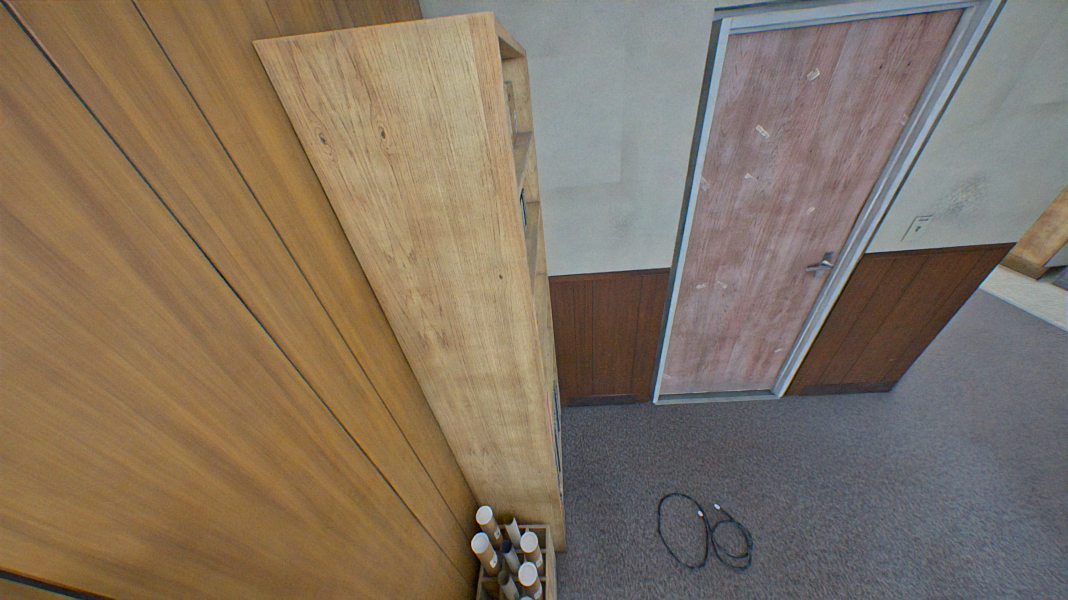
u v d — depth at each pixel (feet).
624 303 5.650
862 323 5.862
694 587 4.679
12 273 0.752
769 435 6.415
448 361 2.576
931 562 4.665
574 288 5.473
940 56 3.706
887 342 6.134
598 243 4.968
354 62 1.435
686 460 6.165
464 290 2.163
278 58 1.429
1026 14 3.361
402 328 2.371
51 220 0.816
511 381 2.712
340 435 1.784
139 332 0.970
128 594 0.909
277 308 1.444
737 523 5.202
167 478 1.013
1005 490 5.297
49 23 0.834
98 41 0.923
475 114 1.550
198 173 1.160
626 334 6.083
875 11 3.336
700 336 6.329
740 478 5.818
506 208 1.824
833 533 5.044
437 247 1.974
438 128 1.587
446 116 1.556
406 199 1.799
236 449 1.227
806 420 6.600
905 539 4.904
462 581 3.466
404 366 2.538
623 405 7.289
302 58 1.428
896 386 7.048
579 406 7.365
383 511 2.134
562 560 5.080
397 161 1.681
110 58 0.946
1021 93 3.767
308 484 1.548
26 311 0.768
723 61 3.761
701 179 4.556
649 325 5.945
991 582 4.441
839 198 4.694
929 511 5.161
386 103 1.527
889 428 6.309
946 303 5.576
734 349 6.529
